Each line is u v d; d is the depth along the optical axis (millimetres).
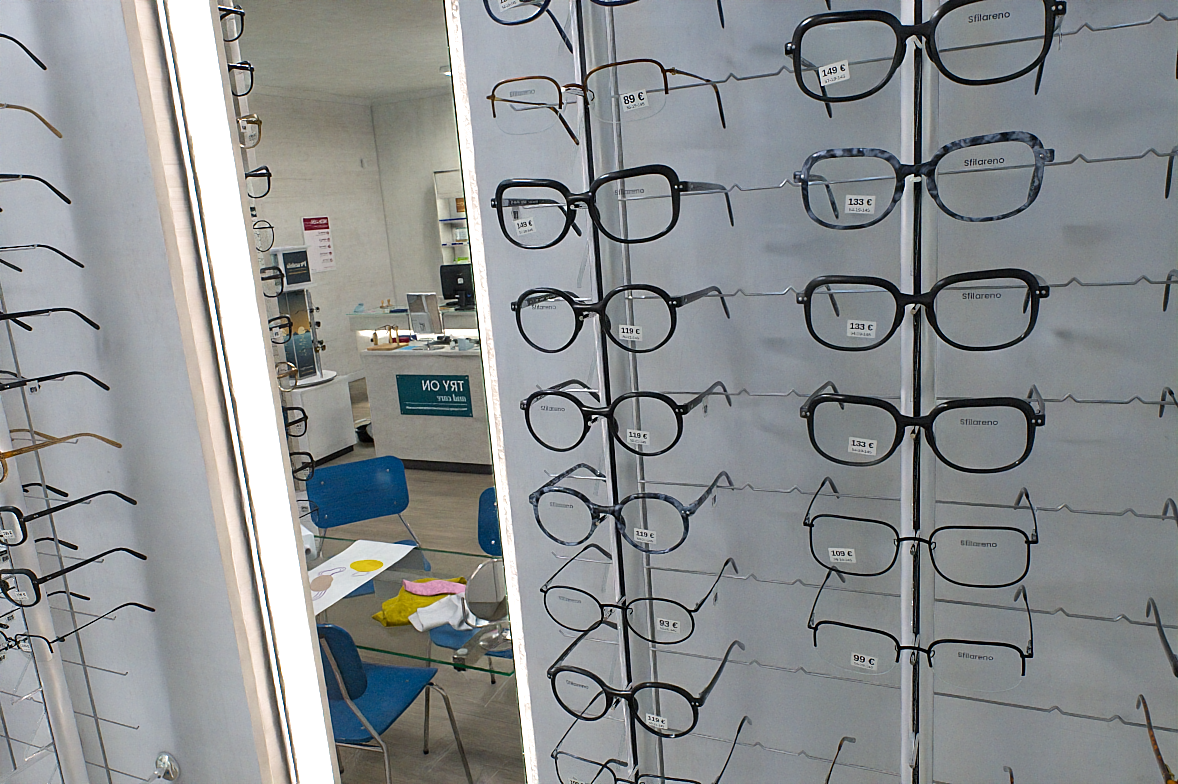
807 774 802
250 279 1075
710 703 829
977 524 687
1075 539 659
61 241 1073
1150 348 610
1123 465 634
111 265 1045
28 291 1123
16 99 1049
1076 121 598
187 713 1185
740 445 756
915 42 475
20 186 1082
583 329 795
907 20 502
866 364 695
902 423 530
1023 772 716
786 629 777
